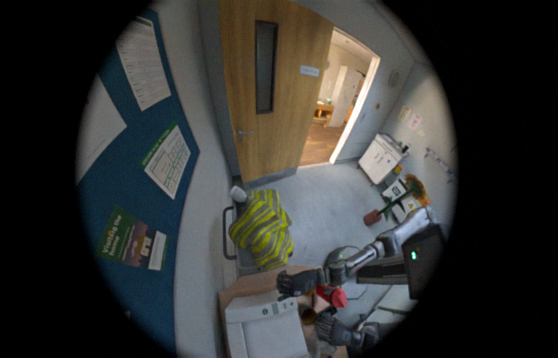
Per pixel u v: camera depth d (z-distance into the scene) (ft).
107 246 0.209
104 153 0.278
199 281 1.076
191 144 1.618
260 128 3.462
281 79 2.555
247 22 1.336
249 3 1.047
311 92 3.149
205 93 2.371
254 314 0.868
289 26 1.576
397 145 4.291
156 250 0.592
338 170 6.876
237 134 3.271
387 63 2.362
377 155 5.165
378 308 1.579
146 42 0.399
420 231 0.754
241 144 3.594
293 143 4.607
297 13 1.355
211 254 1.725
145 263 0.437
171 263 0.712
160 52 0.622
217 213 2.624
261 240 1.014
